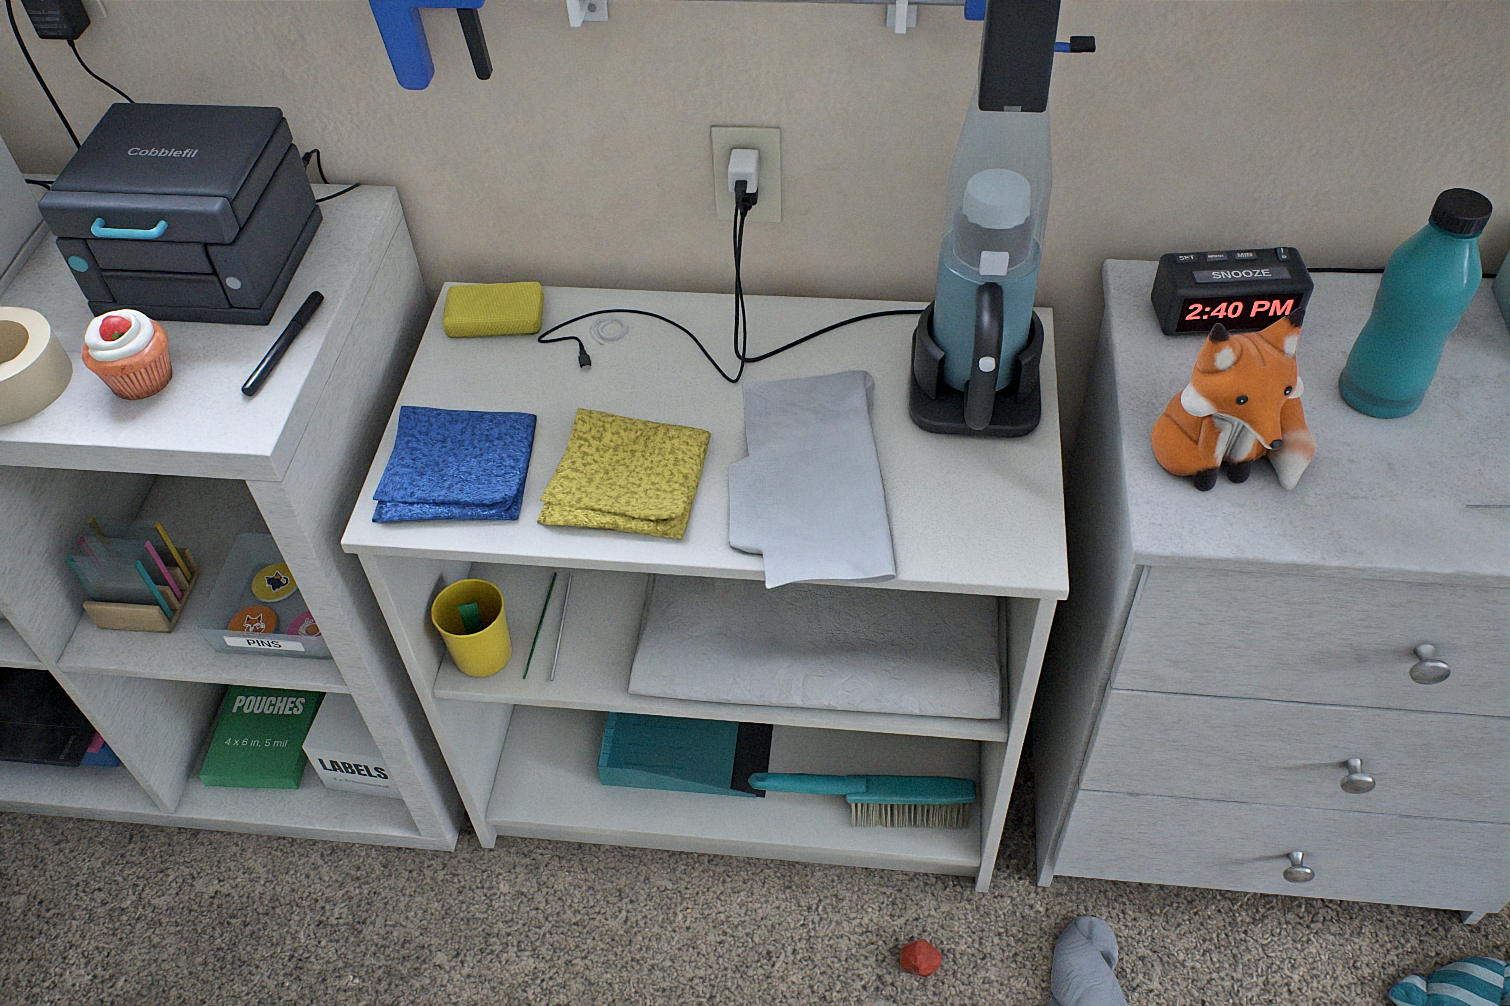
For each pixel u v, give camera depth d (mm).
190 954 1671
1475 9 1144
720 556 1212
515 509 1253
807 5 1212
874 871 1705
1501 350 1259
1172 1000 1582
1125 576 1214
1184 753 1366
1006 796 1485
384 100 1343
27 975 1663
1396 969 1595
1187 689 1277
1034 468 1266
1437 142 1245
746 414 1328
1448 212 1058
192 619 1519
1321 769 1359
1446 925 1627
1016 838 1727
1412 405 1195
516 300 1418
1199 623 1195
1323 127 1247
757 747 1742
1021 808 1754
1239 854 1518
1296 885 1560
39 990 1649
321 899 1712
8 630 1520
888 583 1193
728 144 1330
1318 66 1201
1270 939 1625
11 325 1219
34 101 1394
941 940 1642
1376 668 1217
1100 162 1303
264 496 1200
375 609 1421
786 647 1457
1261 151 1273
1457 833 1426
